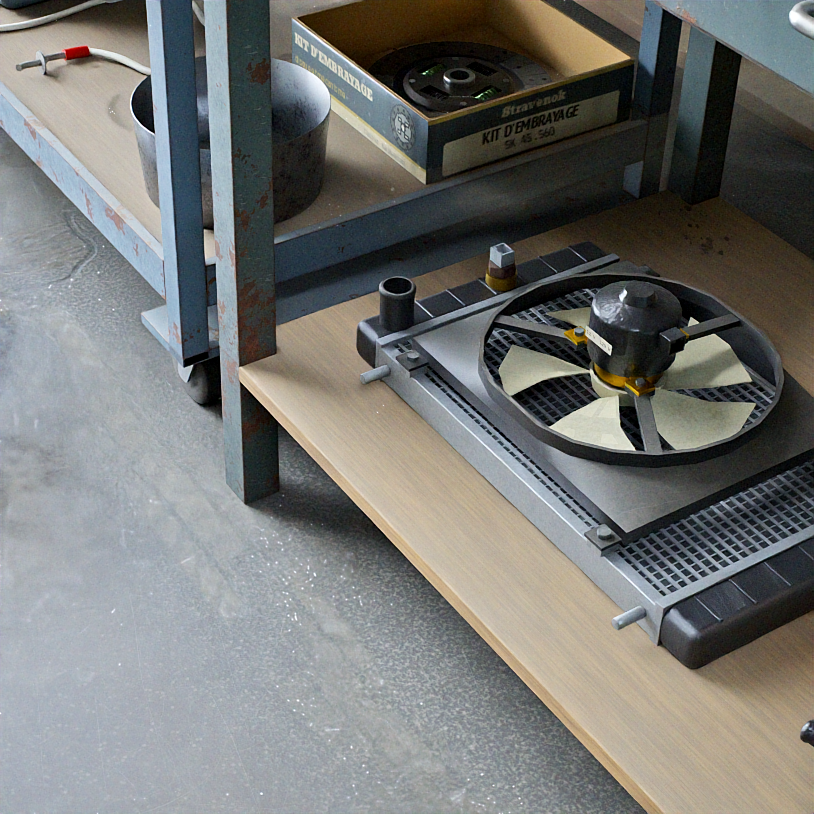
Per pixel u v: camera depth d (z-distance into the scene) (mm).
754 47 888
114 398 1852
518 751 1493
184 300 1672
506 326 1539
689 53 1784
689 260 1781
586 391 1551
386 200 1787
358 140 1880
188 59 1525
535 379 1509
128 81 1968
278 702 1528
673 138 2316
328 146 1869
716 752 1276
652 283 1602
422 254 1866
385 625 1604
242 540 1687
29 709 1513
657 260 1779
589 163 1887
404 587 1643
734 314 1558
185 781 1457
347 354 1640
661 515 1386
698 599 1341
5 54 2009
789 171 2258
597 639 1362
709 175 1852
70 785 1450
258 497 1730
